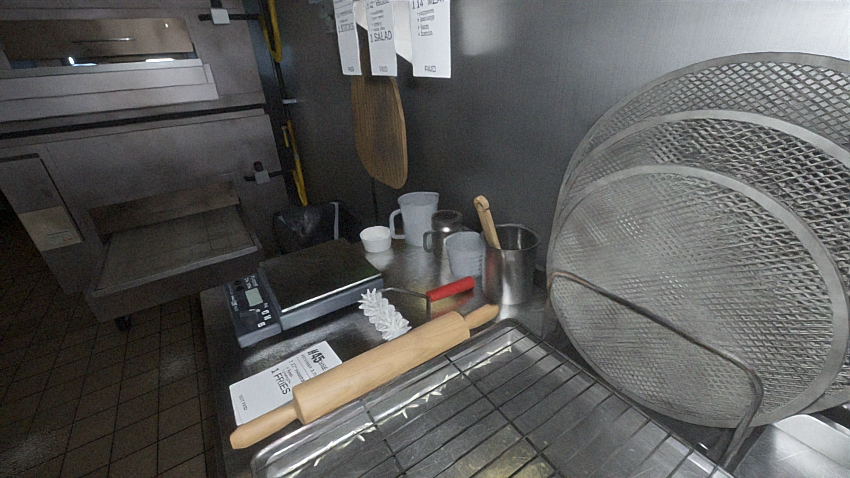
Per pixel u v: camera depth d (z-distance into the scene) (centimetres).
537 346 52.4
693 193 39.6
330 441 43.7
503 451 38.2
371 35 51.7
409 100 95.7
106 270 163.2
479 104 73.9
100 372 177.5
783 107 36.6
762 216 32.4
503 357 54.8
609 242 45.4
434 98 86.2
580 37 52.2
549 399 47.8
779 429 42.7
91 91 117.8
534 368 52.6
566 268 51.7
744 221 33.6
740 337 35.6
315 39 139.9
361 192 145.5
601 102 52.4
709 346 35.4
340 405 45.7
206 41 172.2
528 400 47.9
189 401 159.4
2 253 305.3
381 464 41.4
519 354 50.2
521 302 66.6
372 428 45.1
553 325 60.9
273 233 223.8
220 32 173.9
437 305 67.4
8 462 137.9
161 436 144.8
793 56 33.9
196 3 165.2
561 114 58.5
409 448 42.9
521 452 41.7
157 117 173.7
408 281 75.1
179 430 146.8
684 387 44.5
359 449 43.1
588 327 50.5
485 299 68.3
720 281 36.4
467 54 72.6
